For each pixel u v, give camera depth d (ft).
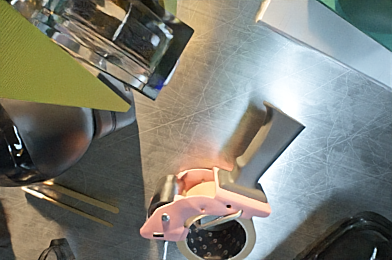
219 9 0.810
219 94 0.910
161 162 1.013
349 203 1.066
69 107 0.554
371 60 0.817
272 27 0.790
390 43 0.782
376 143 0.966
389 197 1.051
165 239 0.902
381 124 0.938
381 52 0.808
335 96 0.904
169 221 0.870
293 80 0.887
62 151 0.552
